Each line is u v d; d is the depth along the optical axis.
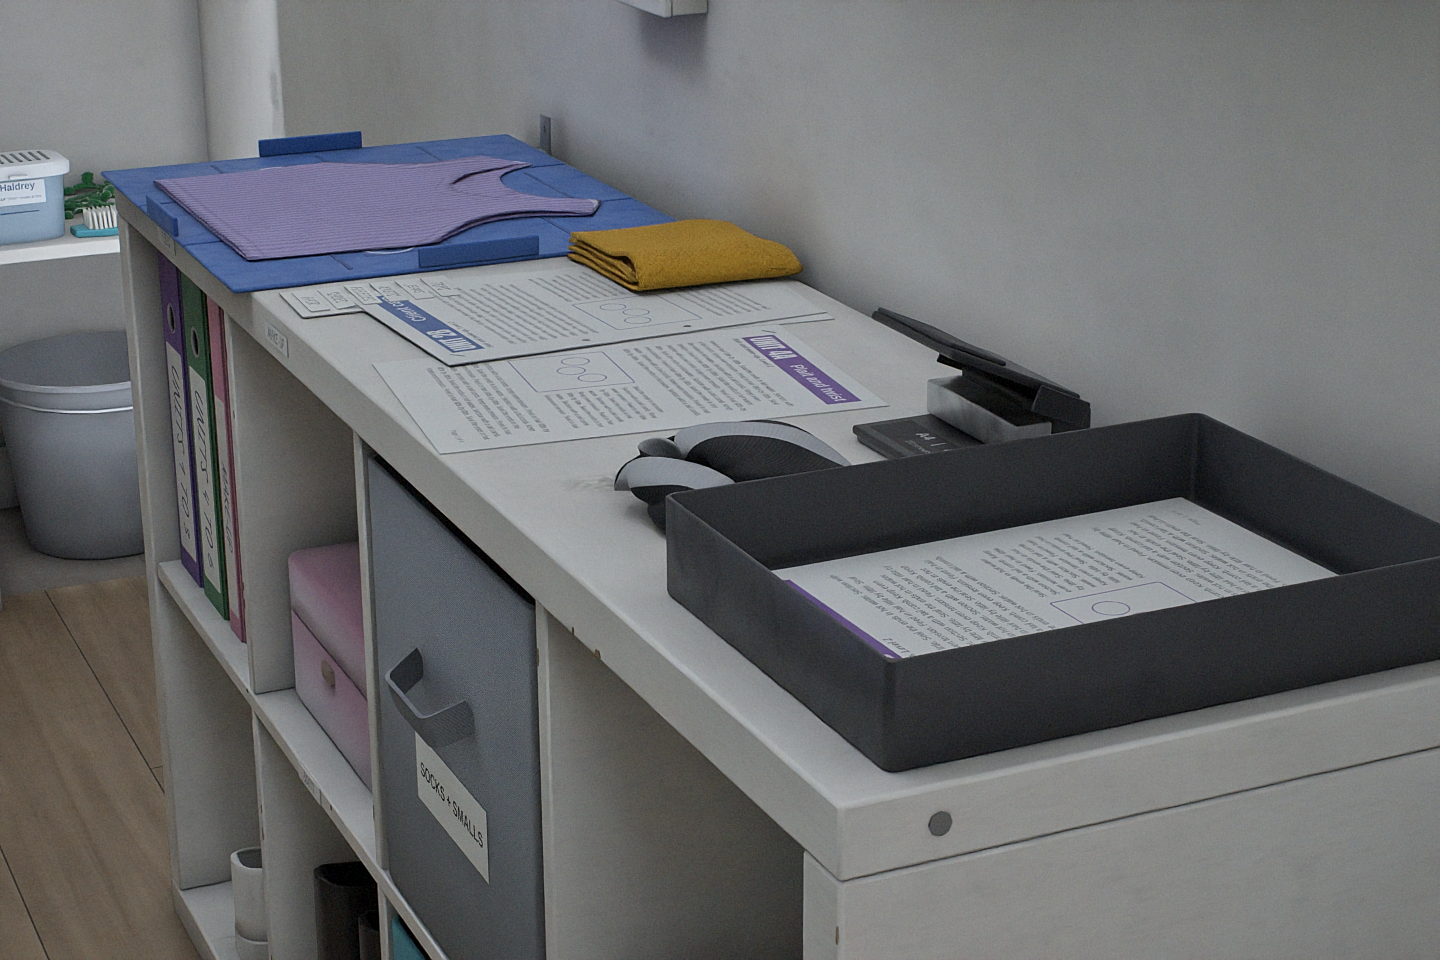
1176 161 1.531
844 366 1.765
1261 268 1.469
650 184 2.269
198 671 2.525
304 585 2.085
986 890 1.172
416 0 2.792
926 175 1.812
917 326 1.533
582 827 1.514
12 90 3.633
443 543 1.620
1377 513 1.340
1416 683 1.248
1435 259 1.332
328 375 1.794
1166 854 1.211
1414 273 1.348
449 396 1.700
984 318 1.766
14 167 3.364
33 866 2.721
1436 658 1.271
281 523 2.136
